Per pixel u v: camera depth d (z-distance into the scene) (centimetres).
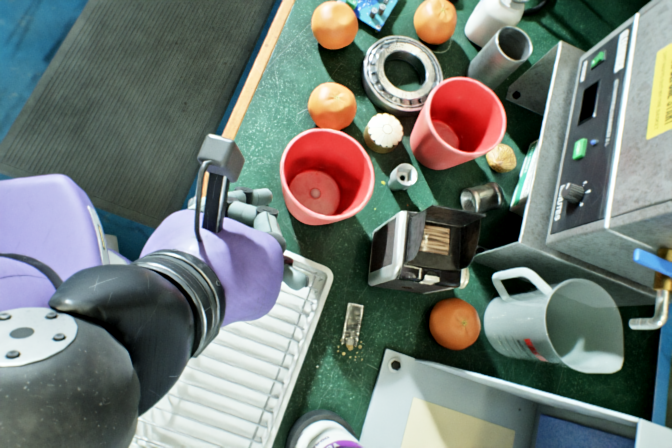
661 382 153.7
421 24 63.9
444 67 67.4
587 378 60.9
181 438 47.8
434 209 44.6
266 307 27.4
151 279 19.4
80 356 14.6
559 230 47.3
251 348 51.6
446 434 54.1
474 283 60.3
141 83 135.6
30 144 124.2
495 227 63.0
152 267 21.6
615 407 60.9
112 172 127.5
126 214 125.8
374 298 56.6
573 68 57.5
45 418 13.1
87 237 58.3
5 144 122.7
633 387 62.2
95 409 14.2
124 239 124.5
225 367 50.4
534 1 74.7
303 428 48.3
